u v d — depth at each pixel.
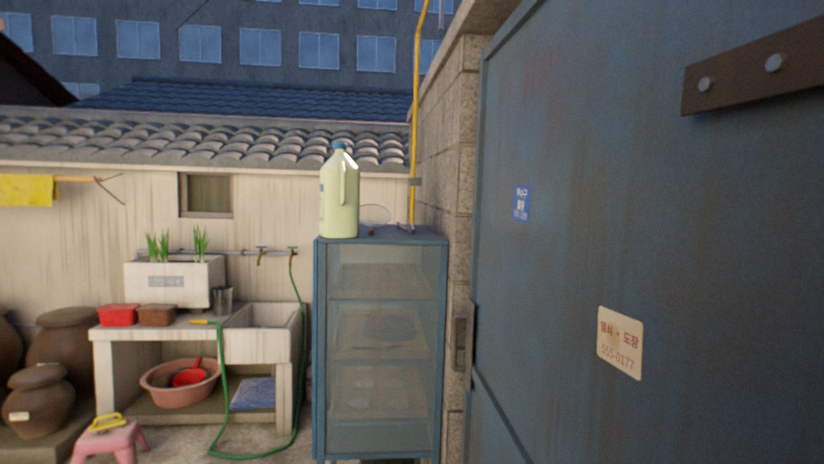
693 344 0.380
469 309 1.160
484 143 1.106
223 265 2.676
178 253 2.671
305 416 2.588
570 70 0.629
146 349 2.588
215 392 2.579
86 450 1.970
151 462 2.132
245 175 2.700
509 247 0.889
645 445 0.443
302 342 2.581
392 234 1.361
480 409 1.092
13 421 2.027
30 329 2.696
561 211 0.649
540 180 0.732
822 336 0.273
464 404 1.210
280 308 2.779
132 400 2.448
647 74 0.452
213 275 2.501
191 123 3.043
